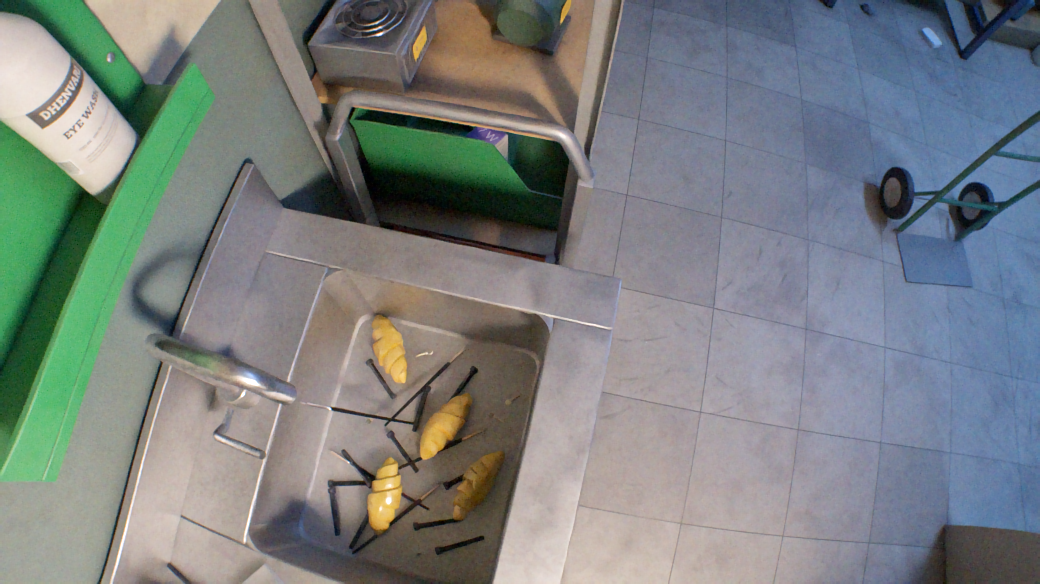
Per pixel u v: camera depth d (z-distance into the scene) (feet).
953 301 5.519
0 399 1.055
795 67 6.767
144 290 1.735
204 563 1.951
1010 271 5.686
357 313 2.943
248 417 2.201
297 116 2.599
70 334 1.046
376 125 3.039
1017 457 4.800
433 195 3.677
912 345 5.318
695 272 5.611
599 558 4.591
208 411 2.203
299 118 2.625
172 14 1.496
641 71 6.606
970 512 4.595
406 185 3.628
